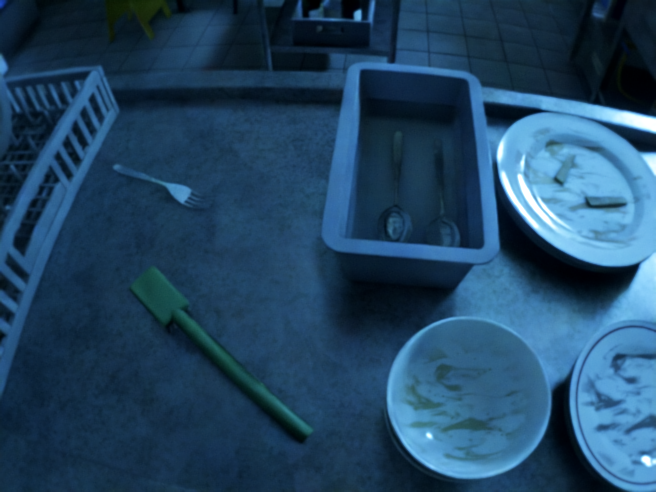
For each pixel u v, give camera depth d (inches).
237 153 25.69
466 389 17.38
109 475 15.74
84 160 24.86
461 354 17.70
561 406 18.19
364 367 19.41
